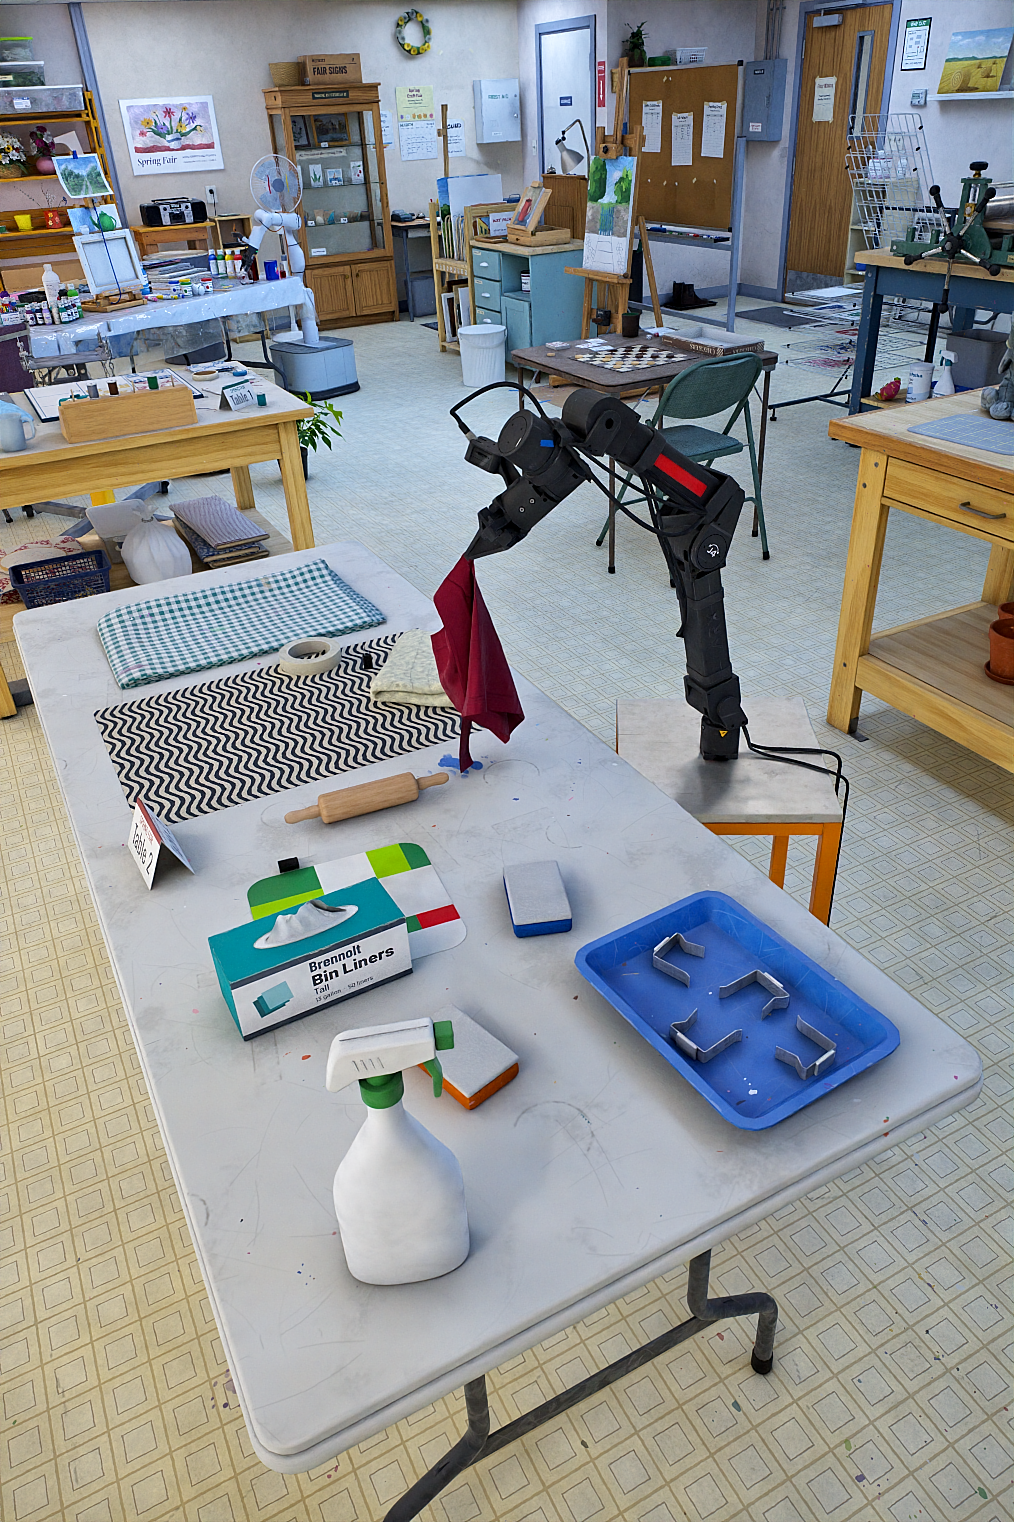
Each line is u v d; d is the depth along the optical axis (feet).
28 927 8.078
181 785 5.171
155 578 11.342
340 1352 2.775
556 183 24.707
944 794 8.979
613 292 21.767
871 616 9.275
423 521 15.527
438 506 16.074
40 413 10.964
